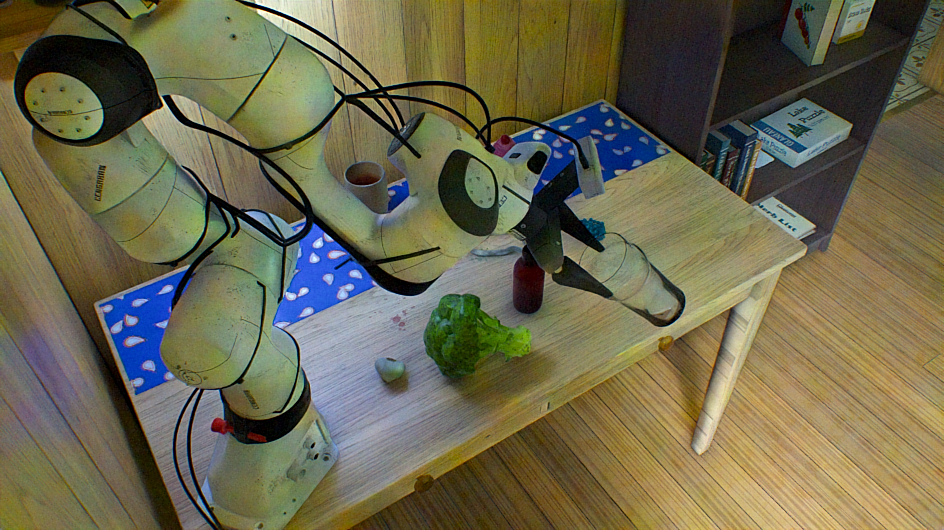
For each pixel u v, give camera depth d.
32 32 0.976
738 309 1.649
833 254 2.545
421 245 0.881
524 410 1.256
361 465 1.185
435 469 1.289
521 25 1.648
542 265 0.998
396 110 0.946
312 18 1.370
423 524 1.897
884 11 2.048
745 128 1.915
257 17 0.764
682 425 2.089
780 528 1.880
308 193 0.858
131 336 1.369
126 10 0.763
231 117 0.782
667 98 1.783
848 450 2.029
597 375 1.418
